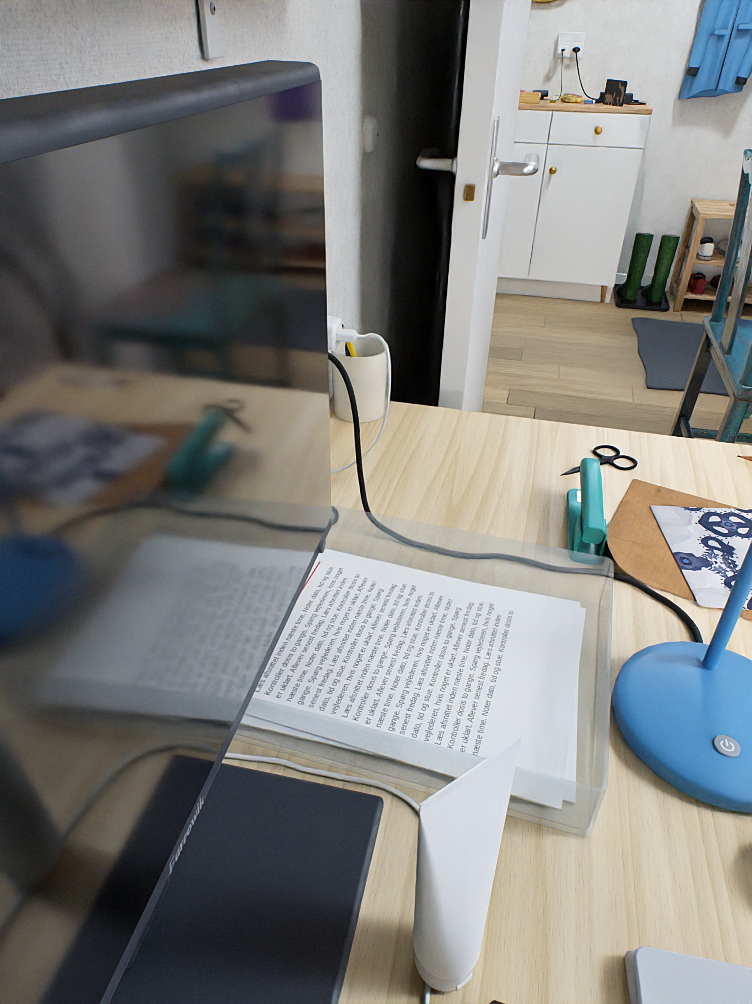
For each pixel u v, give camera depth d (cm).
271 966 40.0
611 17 321.5
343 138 90.8
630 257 373.7
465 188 93.3
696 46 312.4
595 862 46.5
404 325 152.4
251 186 31.5
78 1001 26.7
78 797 24.5
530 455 89.2
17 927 22.2
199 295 28.0
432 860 32.1
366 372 90.8
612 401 268.5
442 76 152.2
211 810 47.5
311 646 60.4
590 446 91.4
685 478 85.5
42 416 19.7
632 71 330.3
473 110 89.2
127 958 30.6
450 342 106.5
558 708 55.6
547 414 258.6
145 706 28.4
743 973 40.0
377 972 41.0
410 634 61.8
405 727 53.8
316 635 61.5
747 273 168.0
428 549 72.7
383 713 54.8
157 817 31.2
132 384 24.0
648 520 78.0
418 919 36.2
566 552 73.1
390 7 103.7
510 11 96.0
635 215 362.3
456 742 52.8
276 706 55.1
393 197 123.7
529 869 46.0
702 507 80.3
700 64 314.7
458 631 62.2
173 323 26.2
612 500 81.2
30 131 18.1
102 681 24.9
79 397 21.2
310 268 41.5
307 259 40.7
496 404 264.4
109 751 26.1
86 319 21.0
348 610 64.1
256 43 62.6
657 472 86.5
